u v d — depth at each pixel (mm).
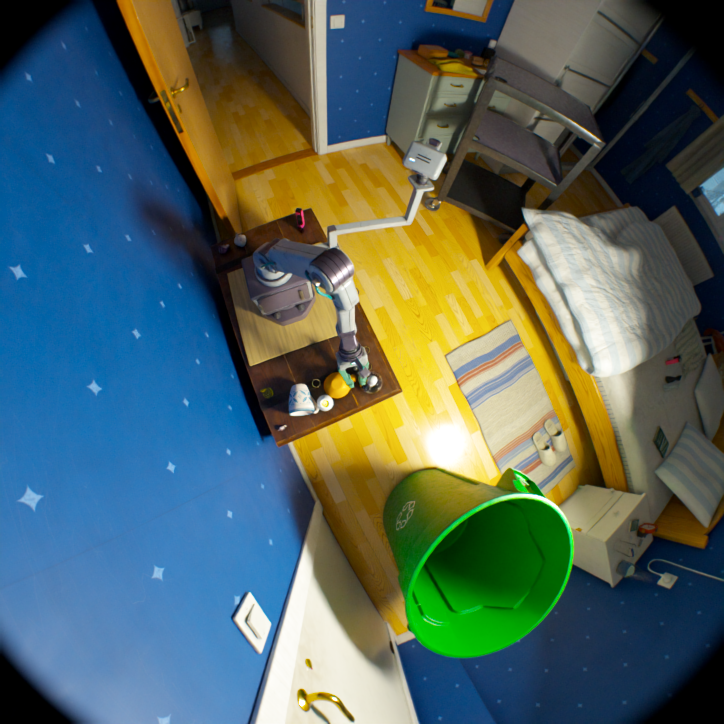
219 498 485
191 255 931
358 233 1717
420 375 1542
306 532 902
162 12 377
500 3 775
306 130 1949
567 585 1039
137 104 581
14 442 128
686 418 1071
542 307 1404
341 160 1873
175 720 94
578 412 1573
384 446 1443
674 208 1498
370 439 1446
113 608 143
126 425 315
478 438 1488
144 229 560
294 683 292
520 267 1439
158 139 791
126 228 464
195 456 475
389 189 1831
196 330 752
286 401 965
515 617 659
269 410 953
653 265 1143
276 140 1898
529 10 723
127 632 137
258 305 853
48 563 108
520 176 2039
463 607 809
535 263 1273
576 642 659
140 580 199
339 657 502
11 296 155
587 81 1024
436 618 730
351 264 464
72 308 262
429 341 1590
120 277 410
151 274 552
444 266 1712
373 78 1333
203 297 929
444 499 884
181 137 737
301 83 1771
